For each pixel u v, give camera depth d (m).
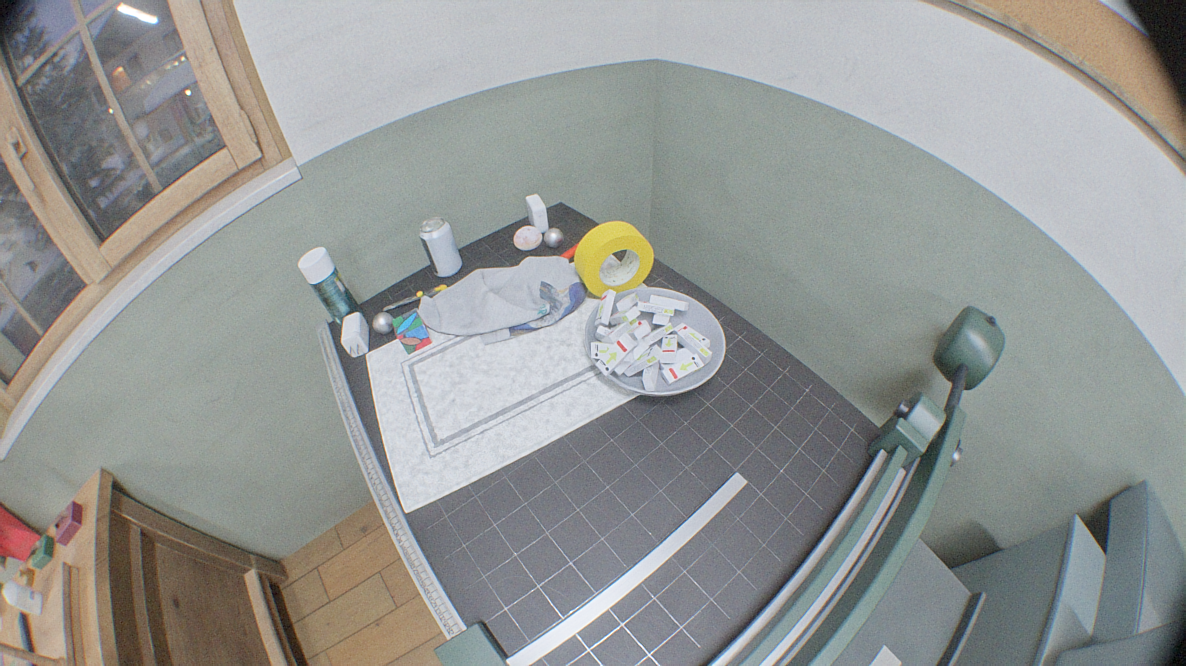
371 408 0.596
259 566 1.020
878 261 0.721
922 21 0.315
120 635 0.316
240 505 0.918
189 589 0.658
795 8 0.499
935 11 0.279
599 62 0.803
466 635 0.357
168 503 0.704
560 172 0.988
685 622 0.378
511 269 0.760
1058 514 0.416
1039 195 0.307
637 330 0.520
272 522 1.057
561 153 0.945
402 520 0.464
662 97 0.962
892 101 0.479
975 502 0.680
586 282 0.648
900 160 0.542
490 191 0.898
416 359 0.647
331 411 0.991
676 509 0.466
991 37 0.223
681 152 1.048
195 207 0.536
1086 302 0.283
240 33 0.379
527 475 0.511
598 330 0.582
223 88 0.421
